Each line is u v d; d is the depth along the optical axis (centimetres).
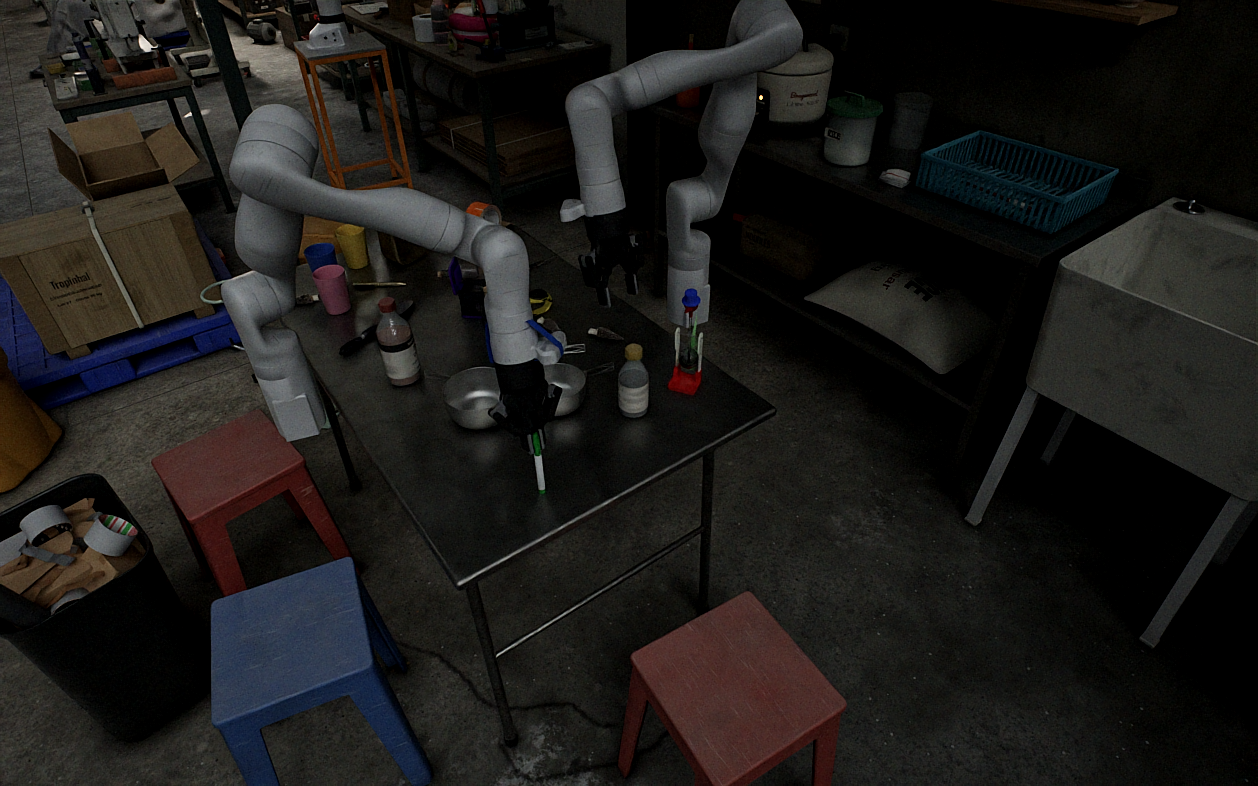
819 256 262.7
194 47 655.8
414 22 366.2
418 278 186.9
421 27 365.7
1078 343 164.6
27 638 134.4
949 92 227.7
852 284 240.2
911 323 223.4
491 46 333.3
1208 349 143.0
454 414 137.3
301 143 88.7
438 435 139.1
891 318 227.8
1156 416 157.1
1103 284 154.4
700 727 122.5
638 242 131.1
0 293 302.2
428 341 164.2
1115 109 192.3
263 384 131.3
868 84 250.0
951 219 188.3
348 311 175.0
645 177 350.7
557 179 380.3
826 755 133.0
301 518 219.5
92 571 147.6
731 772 116.6
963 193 192.7
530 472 130.8
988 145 210.4
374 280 186.6
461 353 160.3
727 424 140.1
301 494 179.5
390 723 143.3
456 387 144.9
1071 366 168.4
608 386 150.1
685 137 338.6
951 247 248.0
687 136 337.2
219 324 285.0
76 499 166.7
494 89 452.3
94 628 143.7
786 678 129.2
